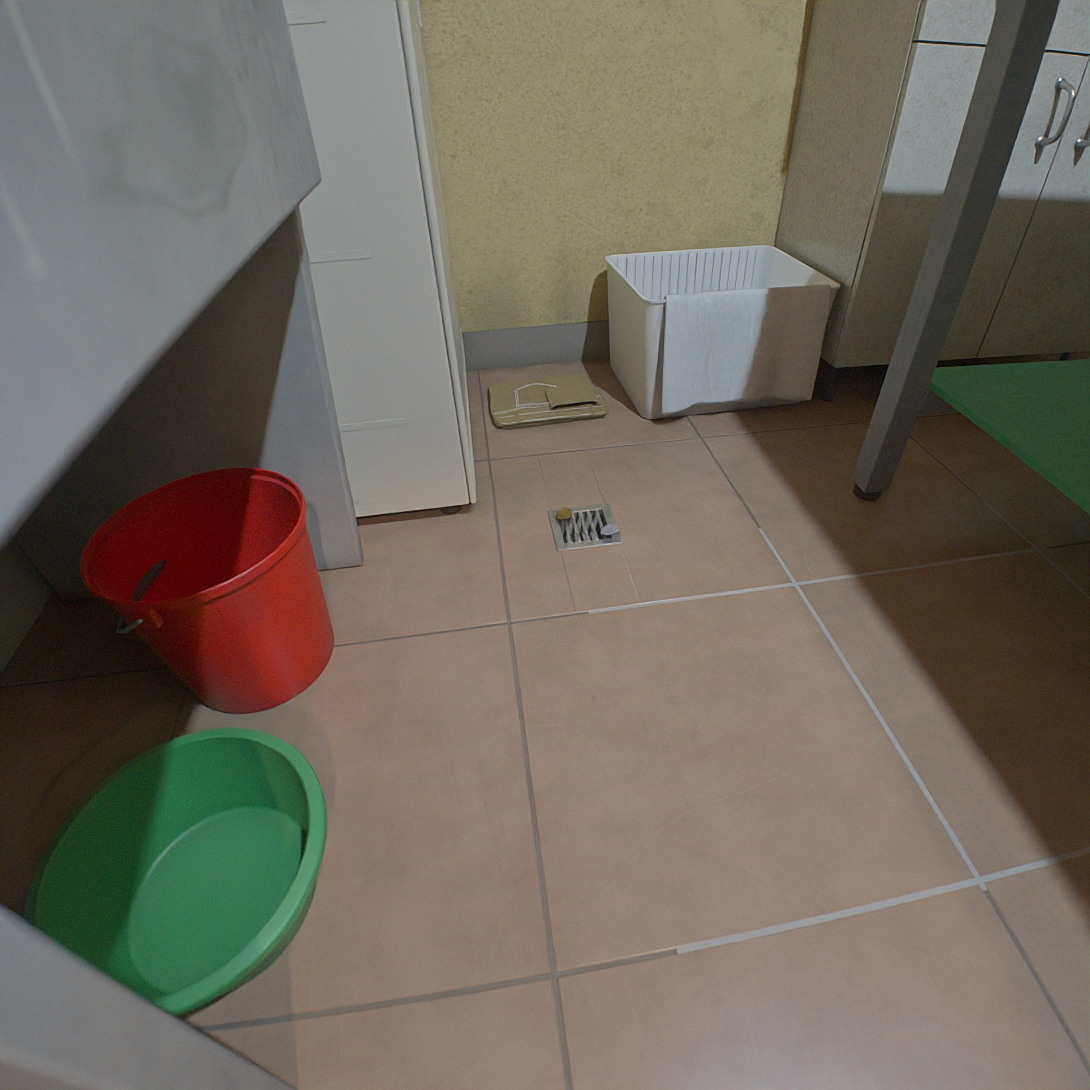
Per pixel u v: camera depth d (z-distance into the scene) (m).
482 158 1.247
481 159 1.248
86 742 0.739
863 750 0.706
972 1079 0.464
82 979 0.227
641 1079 0.480
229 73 0.388
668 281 1.438
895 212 1.075
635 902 0.589
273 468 0.838
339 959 0.555
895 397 0.947
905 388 0.929
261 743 0.614
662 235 1.407
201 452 0.804
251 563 0.858
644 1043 0.500
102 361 0.226
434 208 0.744
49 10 0.203
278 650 0.719
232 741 0.624
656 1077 0.481
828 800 0.661
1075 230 1.143
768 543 0.999
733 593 0.913
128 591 0.712
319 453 0.835
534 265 1.409
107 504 0.831
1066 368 0.964
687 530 1.030
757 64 1.201
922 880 0.591
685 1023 0.510
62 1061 0.209
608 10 1.109
